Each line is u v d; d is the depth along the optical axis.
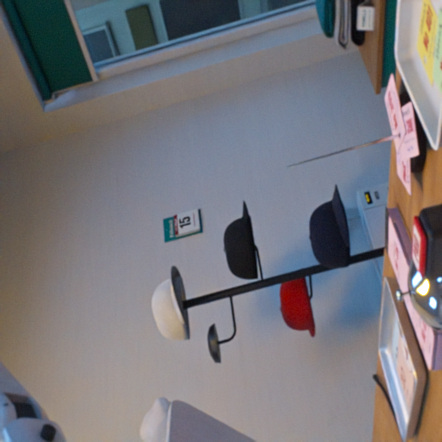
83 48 2.965
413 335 0.786
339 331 2.297
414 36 0.574
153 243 2.703
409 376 0.852
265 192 2.735
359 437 2.071
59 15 2.840
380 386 1.092
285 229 2.602
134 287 2.594
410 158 0.633
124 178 2.956
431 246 0.461
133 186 2.915
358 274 2.414
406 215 0.738
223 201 2.755
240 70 3.101
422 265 0.475
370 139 2.782
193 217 2.714
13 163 3.174
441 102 0.487
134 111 3.179
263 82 3.133
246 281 2.499
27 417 0.161
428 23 0.533
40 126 3.156
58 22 2.863
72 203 2.934
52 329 2.560
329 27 2.652
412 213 0.709
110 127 3.177
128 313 2.528
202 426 0.186
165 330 1.962
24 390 0.175
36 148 3.203
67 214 2.901
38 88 3.082
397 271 0.770
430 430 0.804
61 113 3.120
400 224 0.752
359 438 2.069
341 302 2.362
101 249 2.743
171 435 0.169
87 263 2.715
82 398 2.357
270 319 2.382
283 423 2.149
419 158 0.620
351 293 2.374
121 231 2.777
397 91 0.684
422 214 0.470
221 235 2.653
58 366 2.456
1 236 2.908
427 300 0.563
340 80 3.029
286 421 2.151
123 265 2.669
